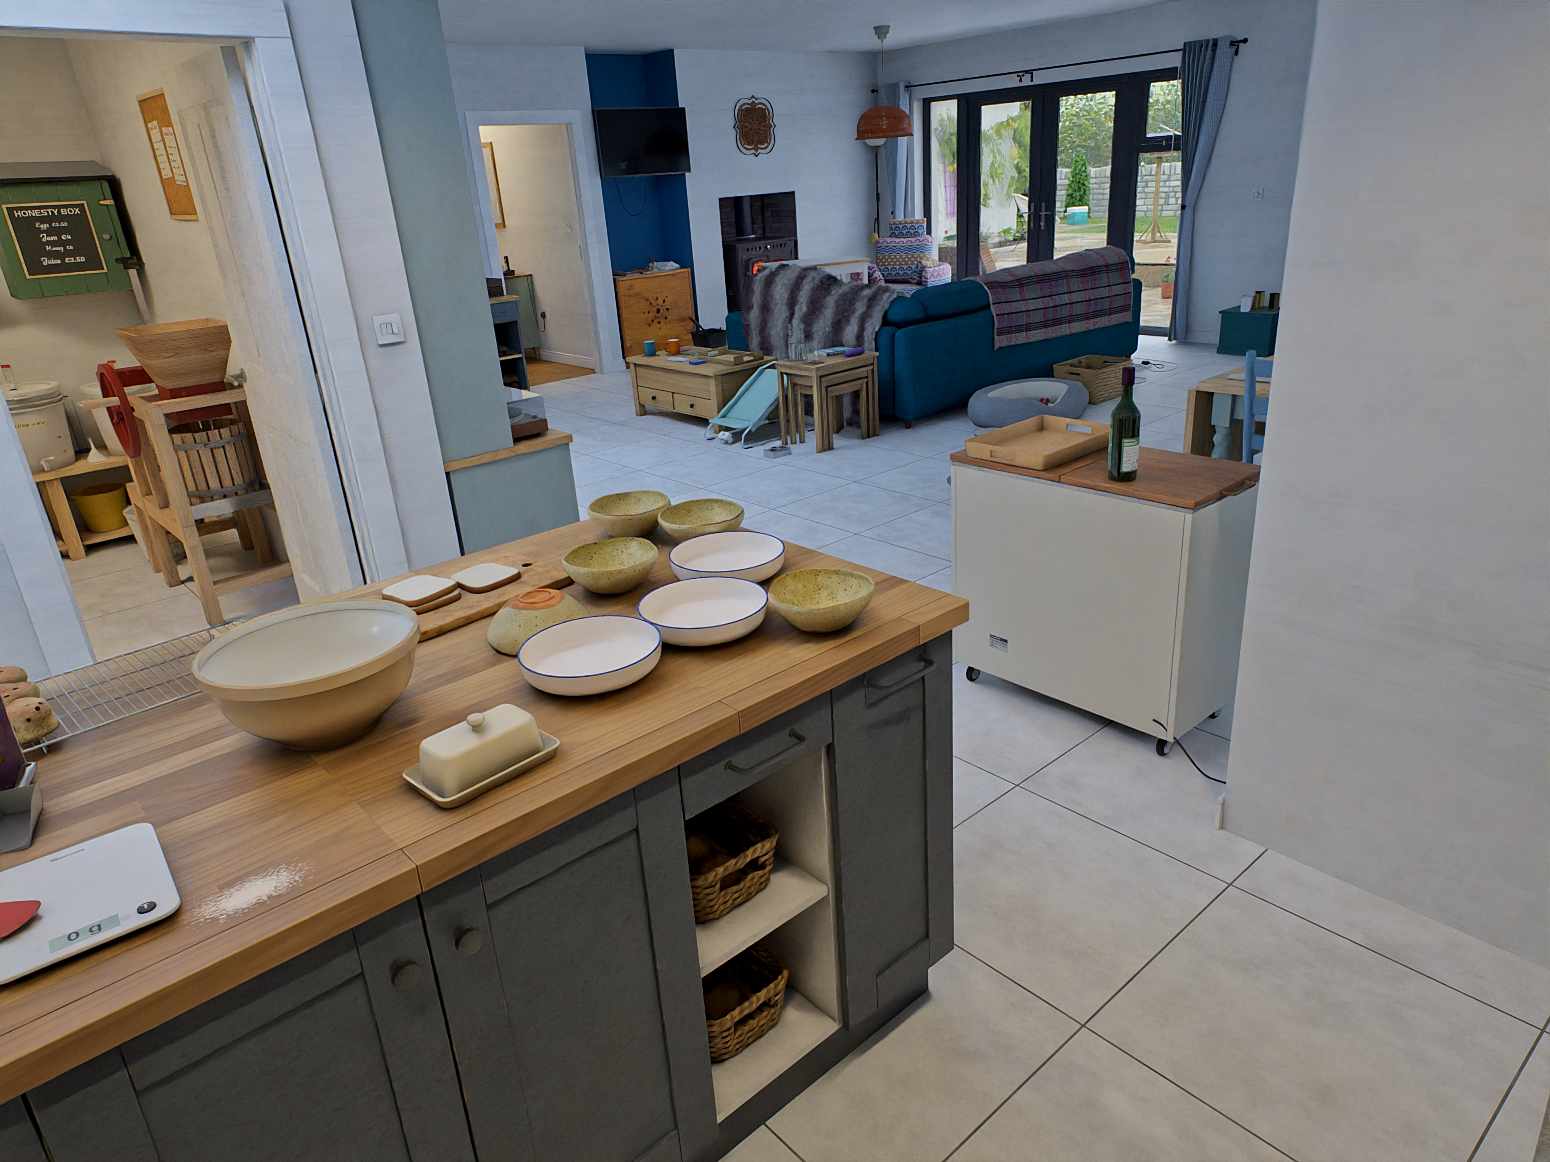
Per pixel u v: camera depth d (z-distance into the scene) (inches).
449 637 70.38
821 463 237.40
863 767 68.67
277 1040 45.86
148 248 200.16
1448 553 81.18
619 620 66.87
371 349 128.04
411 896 47.32
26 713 58.00
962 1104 75.84
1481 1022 80.38
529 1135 56.66
